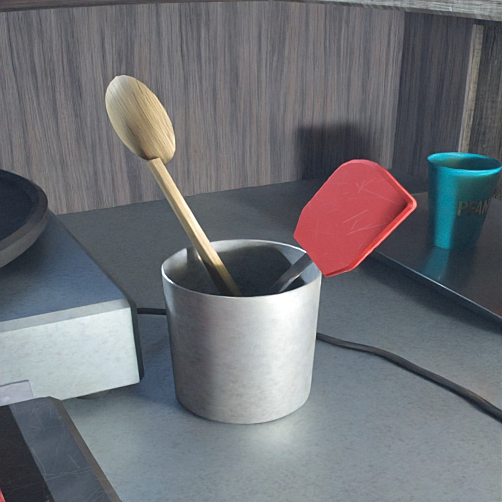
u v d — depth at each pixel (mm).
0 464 260
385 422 490
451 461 448
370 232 377
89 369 482
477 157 775
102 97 840
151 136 468
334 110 998
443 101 954
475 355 574
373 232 375
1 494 229
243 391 468
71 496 244
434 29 923
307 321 461
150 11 808
